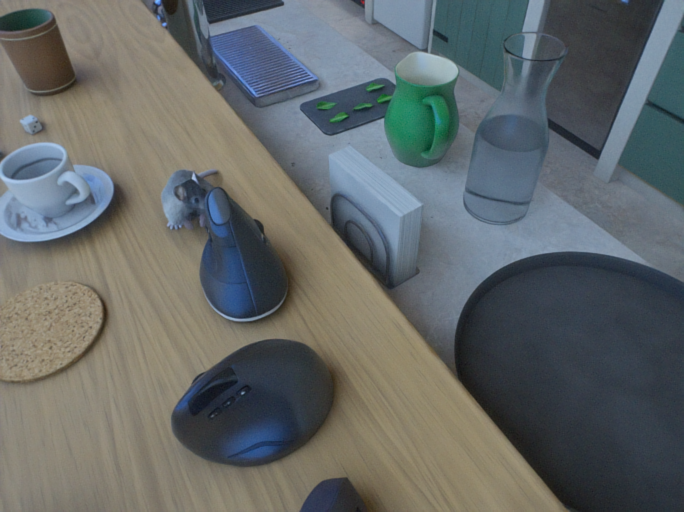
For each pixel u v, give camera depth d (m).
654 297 0.673
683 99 1.800
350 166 0.670
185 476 0.358
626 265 0.694
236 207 0.432
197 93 0.699
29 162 0.521
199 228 0.523
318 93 1.037
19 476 0.361
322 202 0.817
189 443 0.344
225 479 0.356
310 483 0.353
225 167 0.589
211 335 0.436
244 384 0.339
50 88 0.695
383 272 0.706
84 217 0.525
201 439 0.344
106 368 0.417
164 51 0.783
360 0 3.389
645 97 1.916
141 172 0.587
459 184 0.840
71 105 0.685
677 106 1.827
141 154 0.609
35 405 0.397
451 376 0.407
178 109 0.673
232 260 0.426
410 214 0.615
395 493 0.348
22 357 0.419
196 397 0.324
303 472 0.359
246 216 0.441
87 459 0.368
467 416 0.383
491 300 0.676
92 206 0.537
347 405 0.391
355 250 0.741
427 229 0.772
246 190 0.562
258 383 0.343
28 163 0.521
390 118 0.826
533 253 0.735
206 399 0.329
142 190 0.565
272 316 0.448
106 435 0.379
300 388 0.359
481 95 2.711
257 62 1.078
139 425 0.384
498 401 0.581
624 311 0.660
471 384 0.596
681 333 0.636
